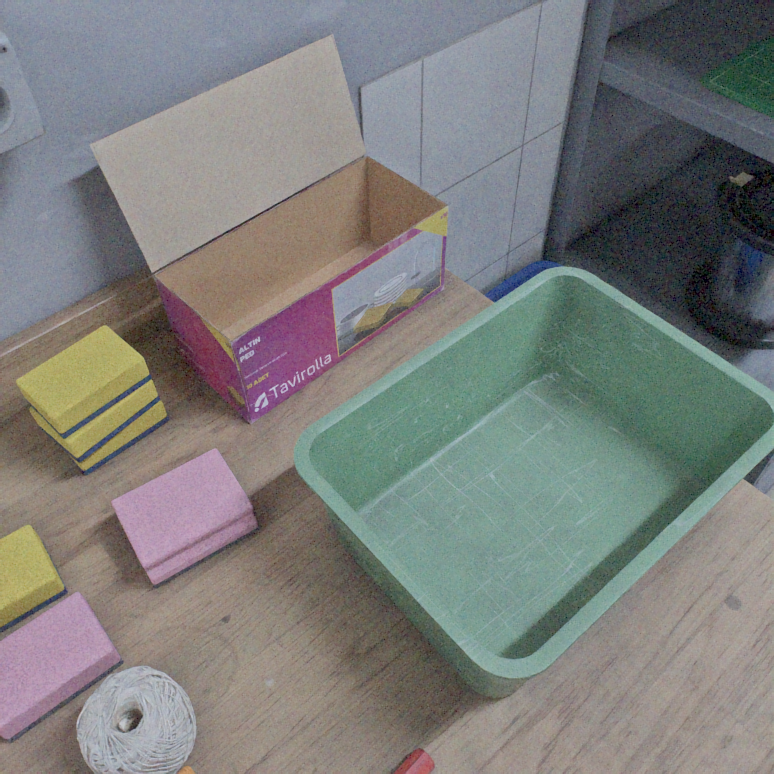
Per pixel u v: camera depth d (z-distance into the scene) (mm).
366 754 536
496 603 602
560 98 1086
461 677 569
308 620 599
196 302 747
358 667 575
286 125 731
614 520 646
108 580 623
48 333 709
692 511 518
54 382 641
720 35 1079
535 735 542
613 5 981
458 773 527
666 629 589
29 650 557
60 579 613
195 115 671
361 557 593
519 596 605
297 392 745
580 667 572
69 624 569
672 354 627
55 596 609
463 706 555
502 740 540
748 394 588
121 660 576
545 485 669
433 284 812
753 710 550
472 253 1170
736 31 1086
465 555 628
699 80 1003
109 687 517
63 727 551
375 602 607
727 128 955
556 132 1131
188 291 731
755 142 936
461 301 821
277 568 627
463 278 1195
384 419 611
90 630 566
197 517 611
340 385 750
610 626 591
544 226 1275
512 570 619
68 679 544
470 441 701
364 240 880
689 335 1231
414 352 776
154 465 694
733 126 947
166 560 609
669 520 645
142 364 661
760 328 1208
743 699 555
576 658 576
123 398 666
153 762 497
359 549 579
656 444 687
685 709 551
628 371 673
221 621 600
